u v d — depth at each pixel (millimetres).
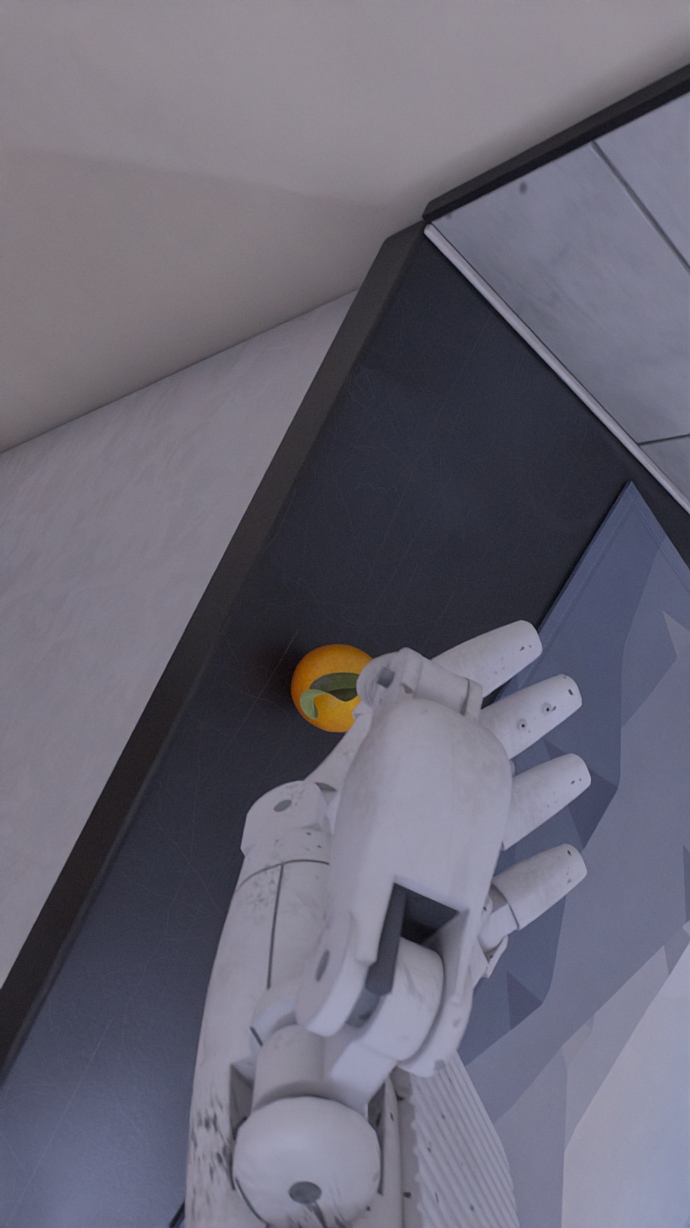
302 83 337
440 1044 112
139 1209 300
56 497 633
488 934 234
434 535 369
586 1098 420
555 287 365
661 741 449
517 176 323
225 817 316
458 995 113
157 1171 303
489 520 386
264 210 409
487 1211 154
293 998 130
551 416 407
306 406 359
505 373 390
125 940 296
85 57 371
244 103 357
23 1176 278
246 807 321
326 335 424
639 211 316
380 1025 112
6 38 379
